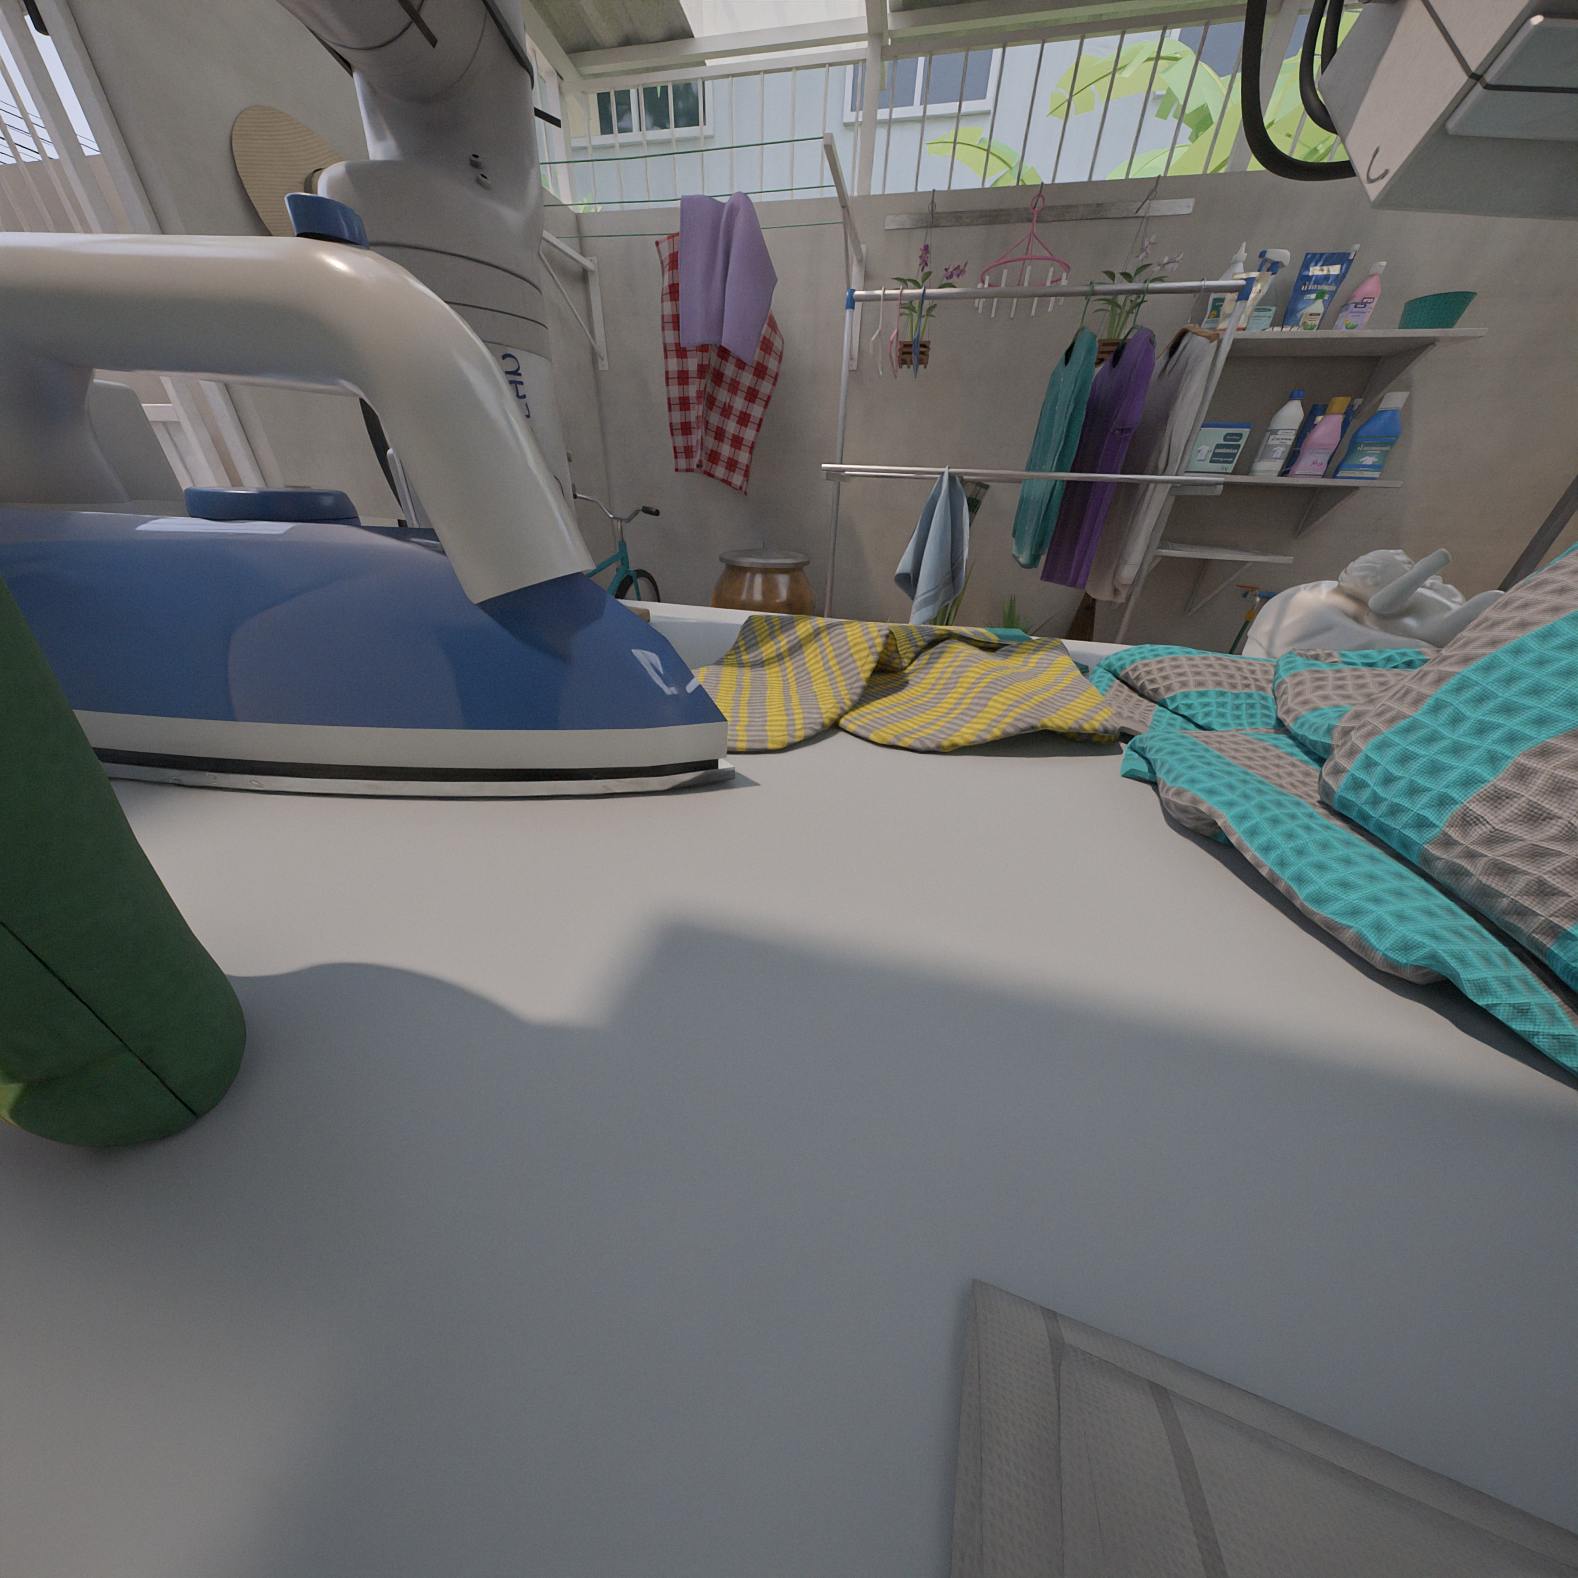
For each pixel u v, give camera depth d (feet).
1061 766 0.657
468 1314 0.208
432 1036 0.310
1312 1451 0.180
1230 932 0.411
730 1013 0.331
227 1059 0.266
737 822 0.520
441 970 0.351
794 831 0.510
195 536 0.488
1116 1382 0.184
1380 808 0.401
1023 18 5.894
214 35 3.573
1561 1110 0.297
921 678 0.868
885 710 0.761
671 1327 0.207
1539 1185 0.263
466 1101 0.278
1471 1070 0.316
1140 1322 0.213
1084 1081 0.301
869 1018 0.332
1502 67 0.437
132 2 3.214
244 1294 0.210
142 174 3.464
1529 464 6.179
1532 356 5.777
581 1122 0.272
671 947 0.376
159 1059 0.243
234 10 3.649
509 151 0.822
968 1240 0.235
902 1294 0.218
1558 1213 0.253
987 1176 0.257
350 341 0.399
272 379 0.464
